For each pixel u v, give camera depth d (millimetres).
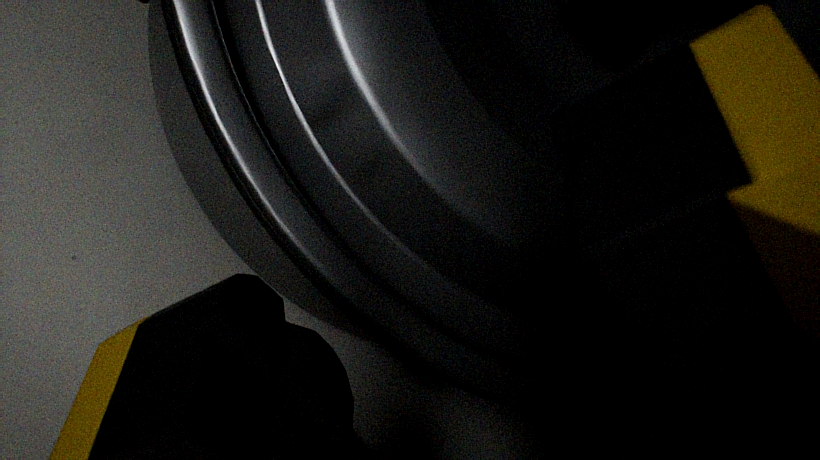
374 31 152
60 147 237
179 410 57
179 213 247
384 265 161
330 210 158
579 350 175
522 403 159
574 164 50
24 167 233
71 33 239
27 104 234
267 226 149
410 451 269
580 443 290
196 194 230
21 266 232
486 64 163
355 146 156
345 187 159
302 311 259
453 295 166
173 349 64
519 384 159
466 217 158
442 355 153
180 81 182
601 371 177
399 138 153
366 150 155
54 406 233
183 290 247
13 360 230
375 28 152
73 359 235
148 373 63
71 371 235
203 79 141
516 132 161
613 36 165
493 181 159
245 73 154
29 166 234
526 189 161
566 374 173
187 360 61
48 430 232
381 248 161
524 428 283
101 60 242
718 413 53
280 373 70
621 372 179
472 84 159
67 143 238
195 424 57
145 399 61
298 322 258
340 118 155
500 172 159
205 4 142
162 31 193
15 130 233
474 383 156
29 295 232
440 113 155
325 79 153
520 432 283
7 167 232
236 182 148
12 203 232
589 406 164
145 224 244
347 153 157
